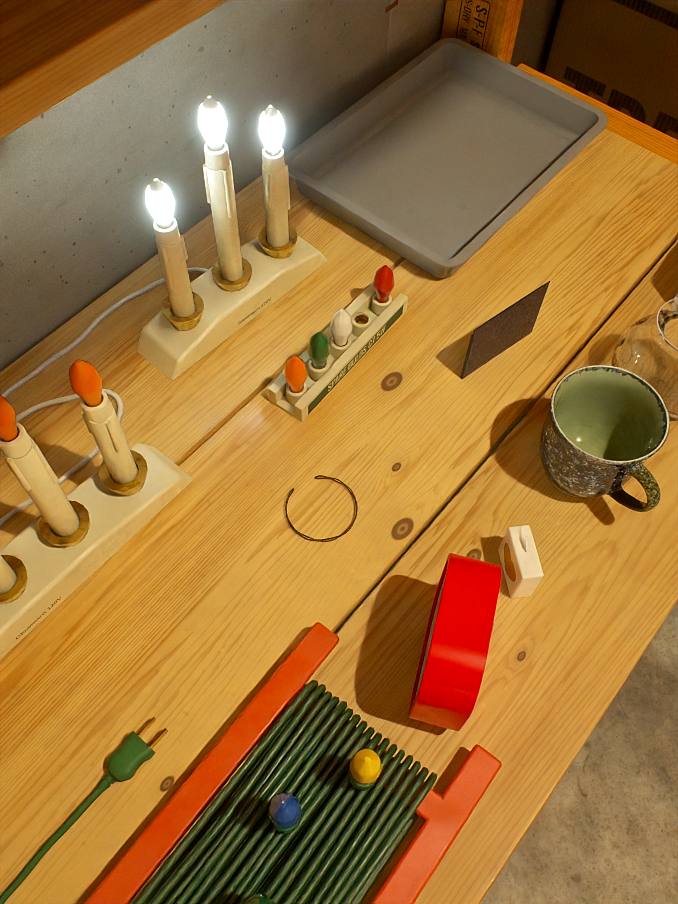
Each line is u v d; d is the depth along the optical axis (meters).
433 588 0.661
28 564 0.624
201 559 0.668
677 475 0.721
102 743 0.593
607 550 0.682
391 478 0.712
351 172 0.906
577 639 0.642
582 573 0.671
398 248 0.833
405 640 0.638
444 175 0.908
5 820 0.565
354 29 0.893
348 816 0.539
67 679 0.616
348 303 0.813
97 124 0.686
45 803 0.571
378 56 0.961
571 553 0.680
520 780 0.587
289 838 0.531
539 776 0.589
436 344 0.789
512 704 0.615
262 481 0.707
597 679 0.626
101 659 0.624
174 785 0.580
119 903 0.521
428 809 0.554
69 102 0.651
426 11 0.987
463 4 0.982
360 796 0.545
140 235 0.811
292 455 0.721
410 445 0.730
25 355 0.770
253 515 0.690
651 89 1.220
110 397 0.748
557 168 0.864
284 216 0.759
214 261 0.837
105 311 0.793
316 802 0.543
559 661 0.633
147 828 0.544
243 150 0.862
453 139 0.939
